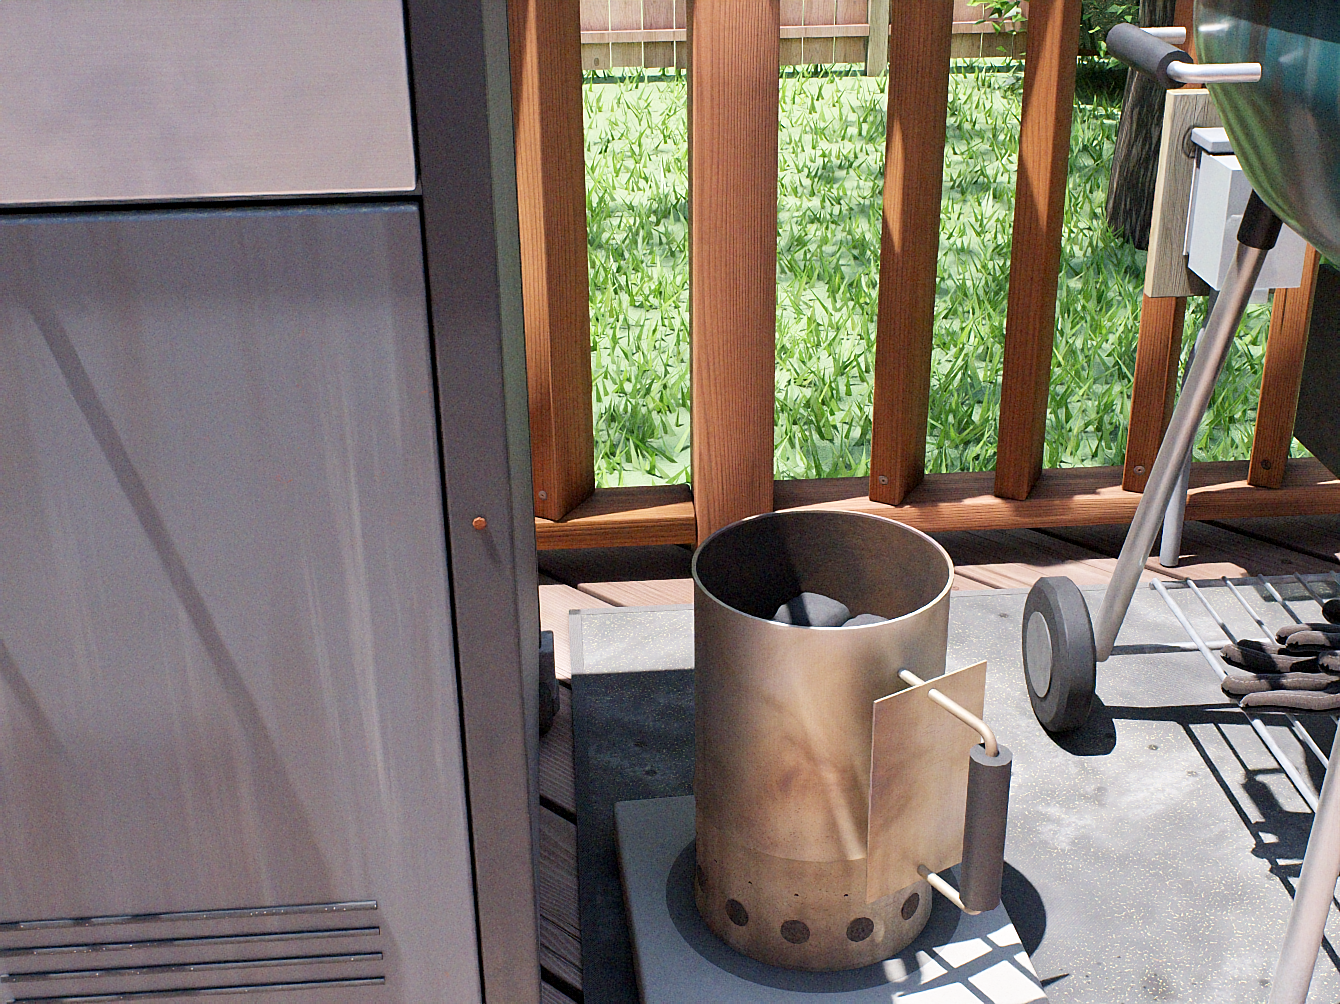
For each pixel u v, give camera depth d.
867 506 1.941
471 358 0.897
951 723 1.181
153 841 1.011
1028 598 1.676
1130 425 1.934
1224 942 1.370
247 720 0.980
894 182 1.786
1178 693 1.715
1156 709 1.688
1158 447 1.932
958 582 1.947
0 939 1.033
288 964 1.054
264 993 1.066
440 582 0.952
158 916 1.032
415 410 0.906
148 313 0.872
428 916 1.051
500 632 0.969
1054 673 1.597
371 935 1.051
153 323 0.874
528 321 1.822
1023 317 1.857
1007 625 1.846
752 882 1.264
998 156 6.275
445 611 0.960
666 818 1.457
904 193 1.786
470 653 0.974
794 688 1.176
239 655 0.962
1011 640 1.816
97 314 0.870
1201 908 1.409
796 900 1.254
